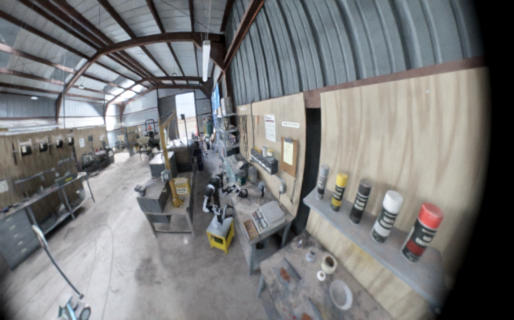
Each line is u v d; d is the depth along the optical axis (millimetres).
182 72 7286
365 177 165
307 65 728
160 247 1053
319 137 672
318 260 240
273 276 306
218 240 1157
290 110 838
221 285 604
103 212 1195
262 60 1515
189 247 1167
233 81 3178
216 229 1177
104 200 1566
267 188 1297
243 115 1899
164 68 6603
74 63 1676
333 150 401
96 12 1134
